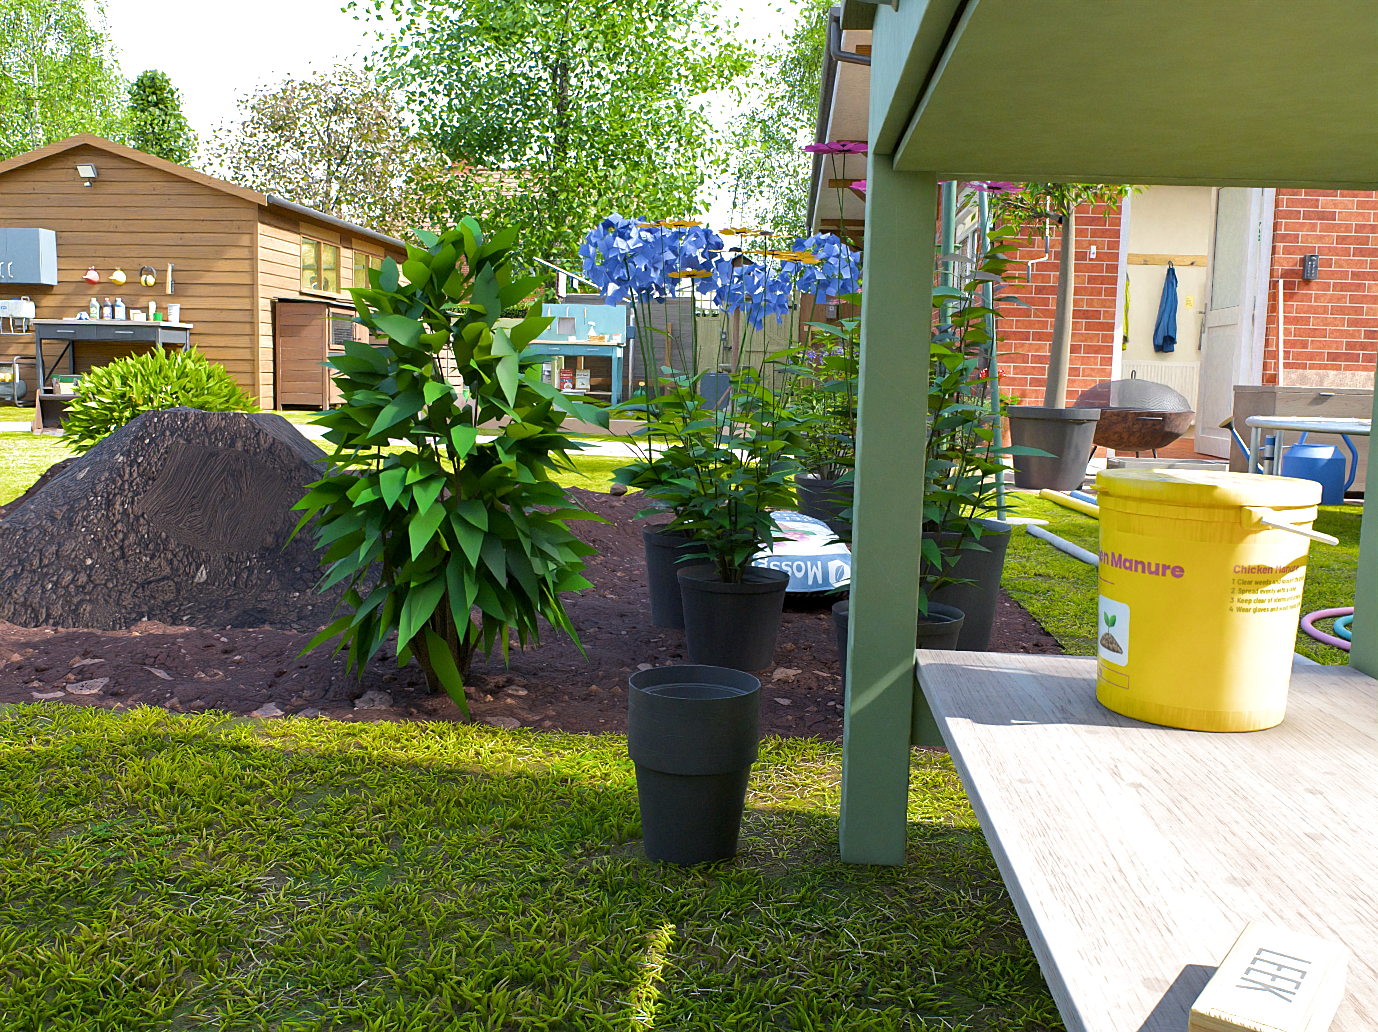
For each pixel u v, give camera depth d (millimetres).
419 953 945
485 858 1144
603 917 1017
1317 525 4097
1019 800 753
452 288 1692
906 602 1119
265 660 1827
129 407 3152
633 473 2306
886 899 1078
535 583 1644
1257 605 893
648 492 2163
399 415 1568
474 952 958
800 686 1863
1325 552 3448
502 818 1223
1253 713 910
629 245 1959
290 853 1130
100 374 3062
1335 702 1007
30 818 1201
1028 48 667
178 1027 832
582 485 4891
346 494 1532
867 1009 886
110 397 2900
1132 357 11260
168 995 860
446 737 1511
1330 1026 489
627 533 3208
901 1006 892
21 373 11589
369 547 1528
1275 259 7541
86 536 2120
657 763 1109
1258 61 674
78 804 1242
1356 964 543
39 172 11343
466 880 1091
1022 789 773
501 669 1839
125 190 11298
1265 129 850
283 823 1215
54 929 969
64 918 979
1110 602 958
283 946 944
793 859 1163
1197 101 775
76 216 11363
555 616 1773
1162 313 11041
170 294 11352
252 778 1322
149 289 11394
